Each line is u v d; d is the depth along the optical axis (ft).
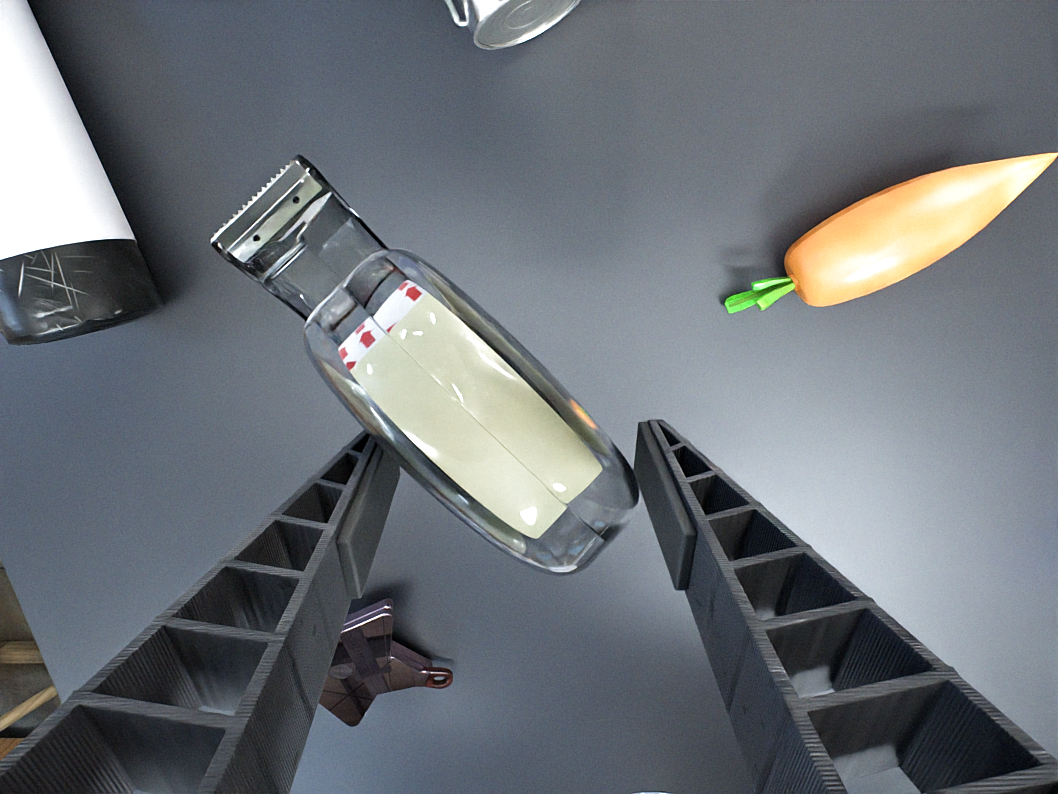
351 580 0.257
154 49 0.881
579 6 0.814
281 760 0.188
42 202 0.785
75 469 1.145
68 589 1.248
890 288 0.900
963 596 1.063
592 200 0.896
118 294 0.857
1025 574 1.038
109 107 0.914
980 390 0.938
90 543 1.202
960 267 0.881
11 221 0.769
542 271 0.938
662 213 0.893
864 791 1.236
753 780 0.194
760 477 1.022
